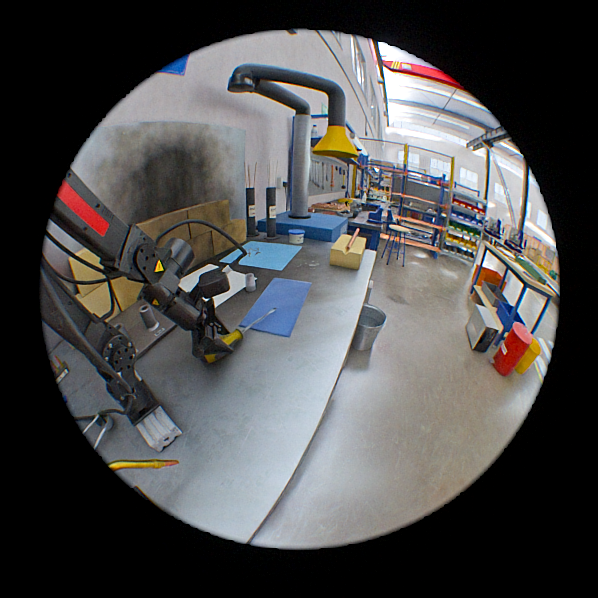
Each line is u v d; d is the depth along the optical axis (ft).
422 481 1.766
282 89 2.108
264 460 0.688
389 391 3.658
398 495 1.660
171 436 0.665
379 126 31.197
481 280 6.988
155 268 0.760
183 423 0.786
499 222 20.527
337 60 4.948
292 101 2.480
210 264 2.477
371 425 3.022
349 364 4.365
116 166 1.219
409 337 5.074
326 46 3.704
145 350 1.150
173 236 1.984
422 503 1.345
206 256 2.588
